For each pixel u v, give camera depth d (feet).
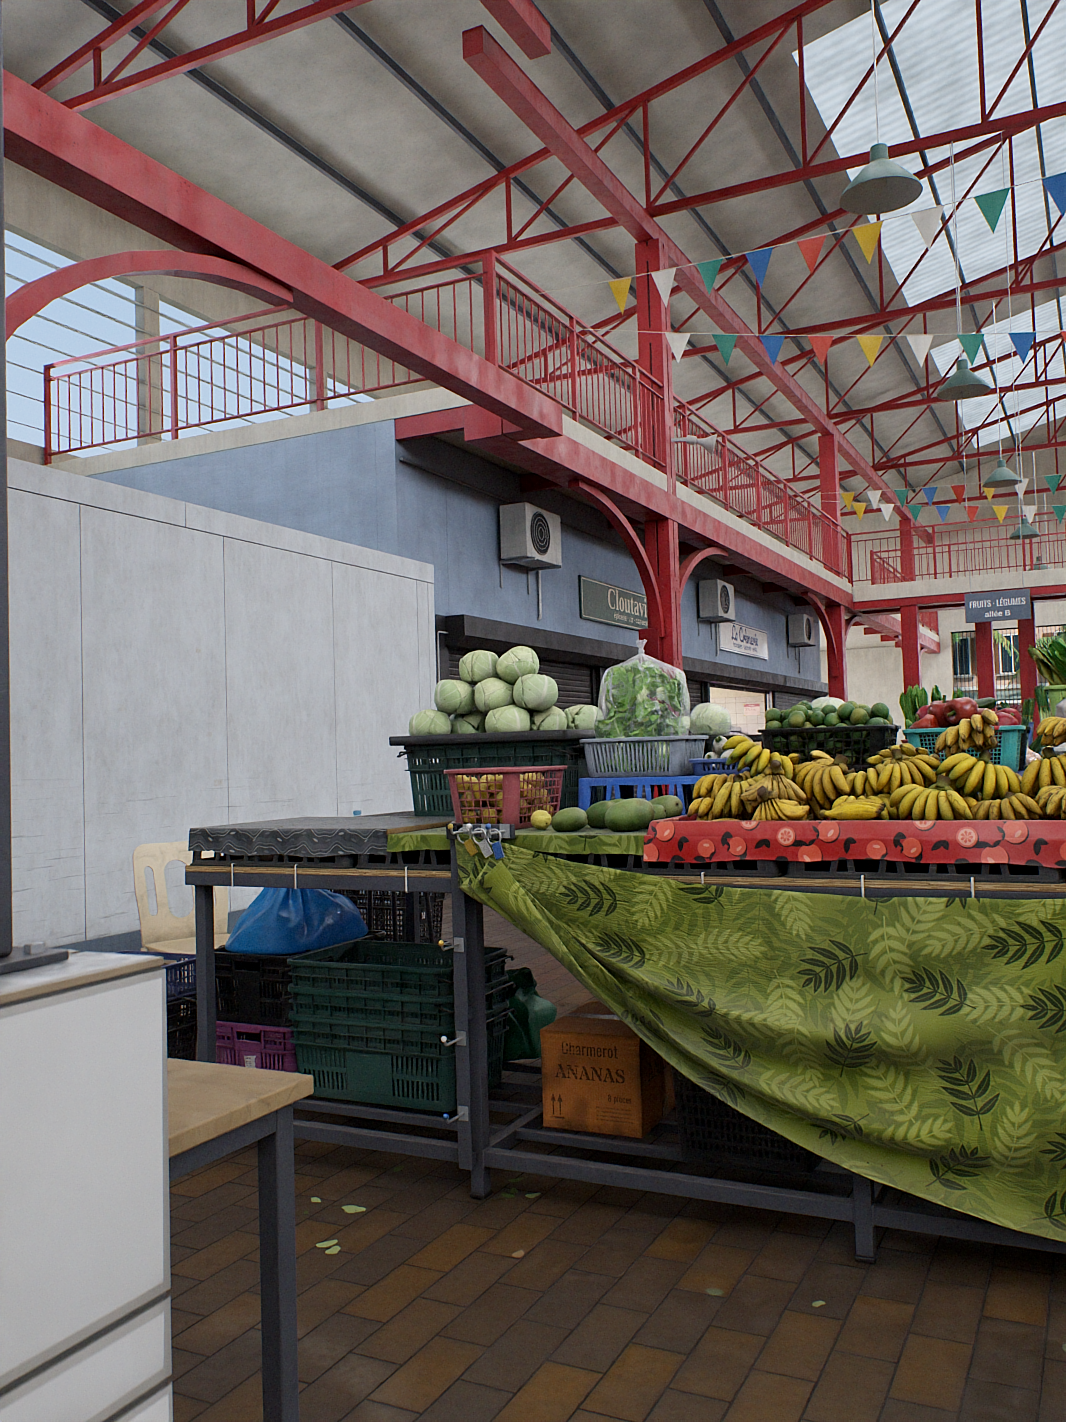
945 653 111.253
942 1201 8.011
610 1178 9.347
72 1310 2.025
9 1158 1.925
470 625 34.592
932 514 112.092
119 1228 2.127
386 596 29.664
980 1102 7.999
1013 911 7.911
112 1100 2.125
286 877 10.753
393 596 29.957
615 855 10.674
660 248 43.351
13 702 19.402
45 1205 1.984
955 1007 8.023
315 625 26.935
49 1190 1.993
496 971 11.884
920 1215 8.277
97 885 20.825
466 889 9.684
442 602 34.455
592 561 44.777
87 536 20.983
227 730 24.086
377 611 29.265
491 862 9.584
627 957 9.238
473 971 9.954
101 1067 2.105
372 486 32.794
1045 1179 7.857
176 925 15.907
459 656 35.766
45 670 20.017
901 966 8.243
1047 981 7.766
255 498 34.683
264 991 14.287
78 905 20.424
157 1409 2.190
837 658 70.805
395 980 11.207
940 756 9.920
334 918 13.743
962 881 8.115
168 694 22.615
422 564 31.285
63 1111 2.026
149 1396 2.185
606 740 11.428
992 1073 8.024
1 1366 1.894
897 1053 8.154
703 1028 8.937
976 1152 7.933
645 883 9.116
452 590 35.018
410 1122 10.916
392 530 32.455
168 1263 2.233
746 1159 9.314
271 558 25.615
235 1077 4.353
